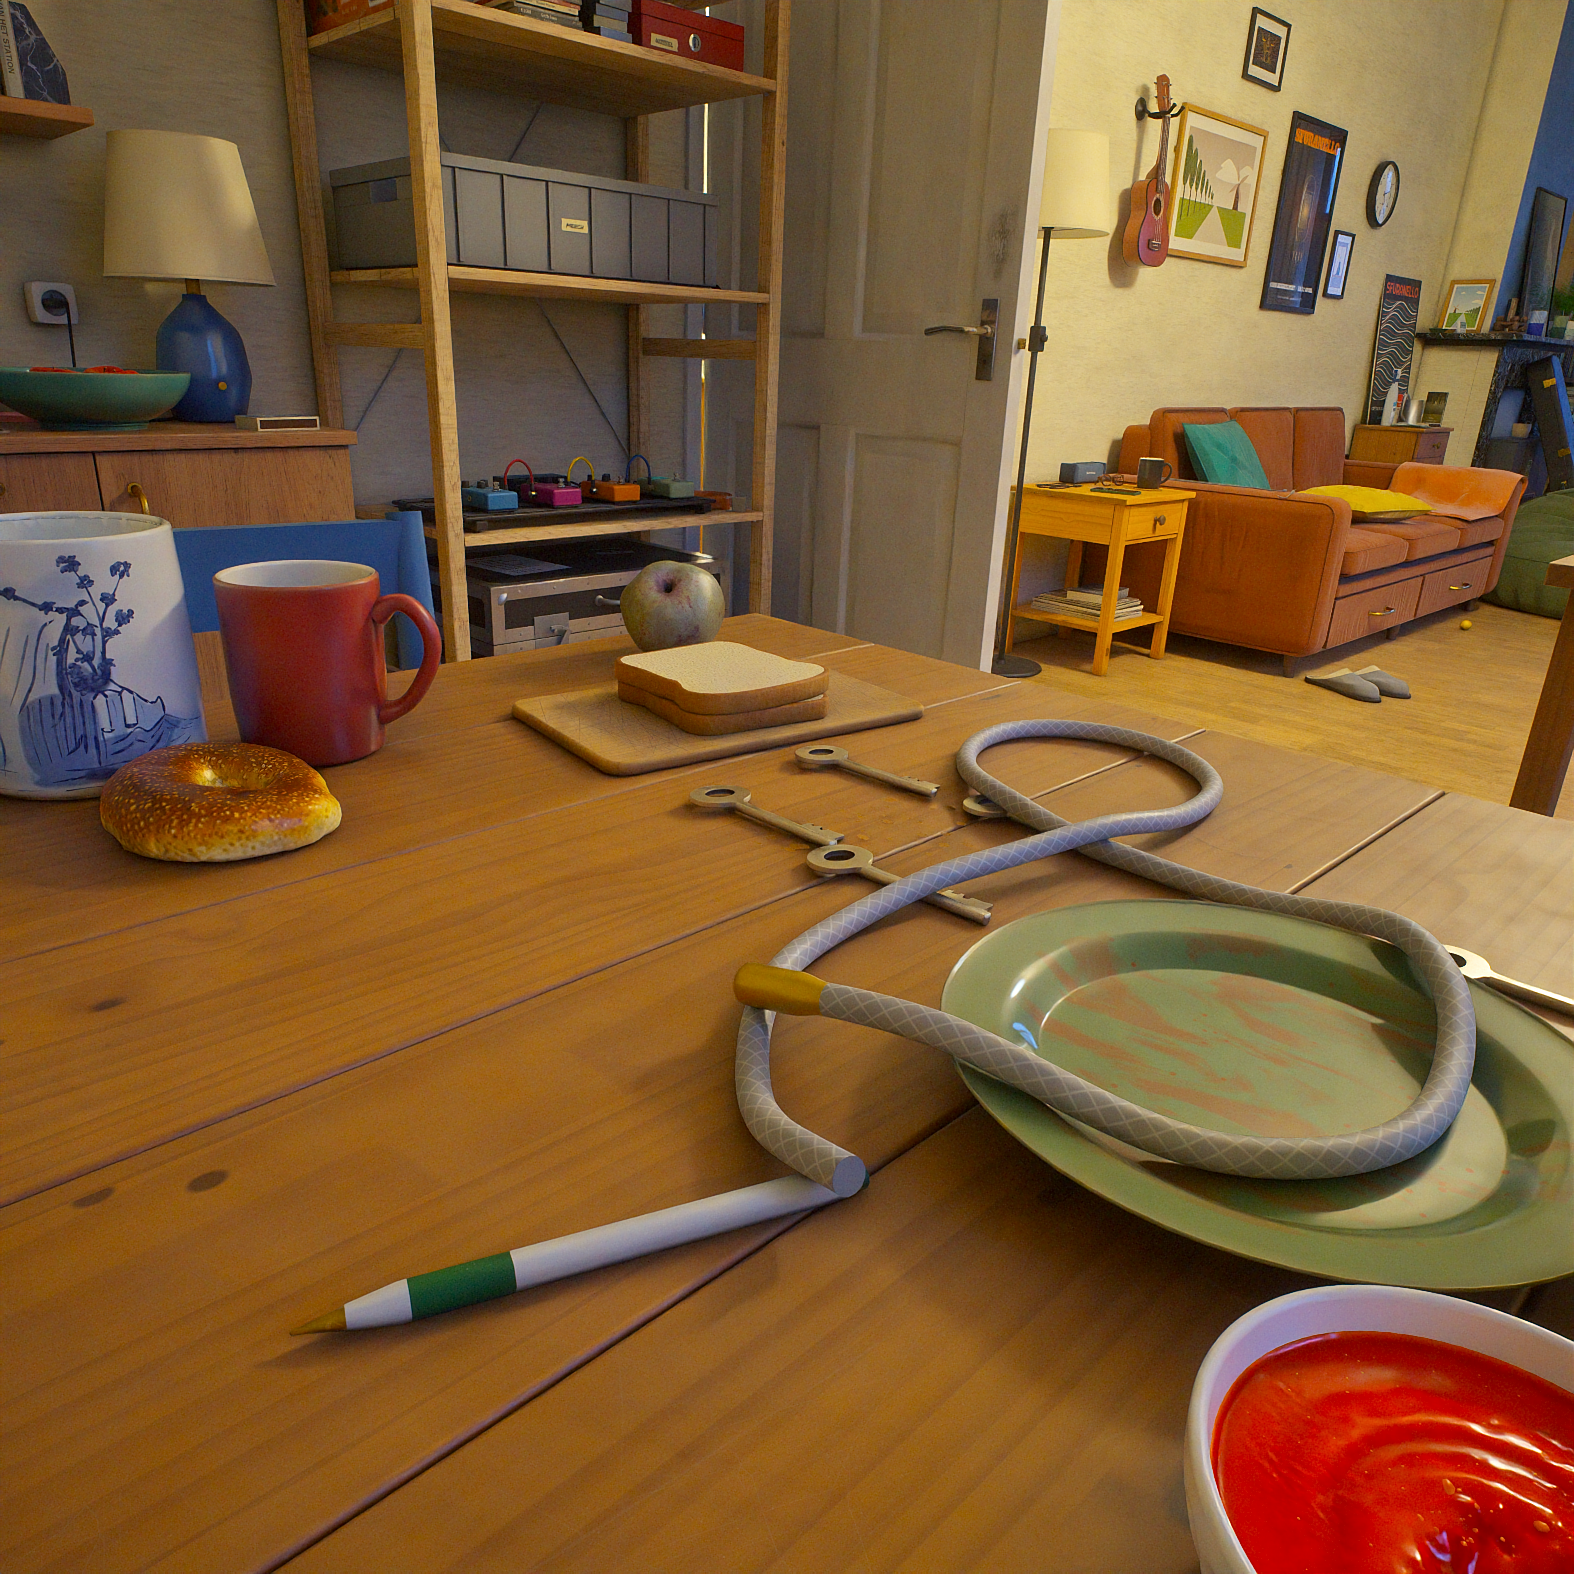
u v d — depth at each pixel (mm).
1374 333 5712
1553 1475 201
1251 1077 356
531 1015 391
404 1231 294
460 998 399
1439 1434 208
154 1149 320
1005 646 3877
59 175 1901
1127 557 4184
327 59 2128
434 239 1863
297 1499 225
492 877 491
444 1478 230
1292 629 3818
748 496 2902
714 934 450
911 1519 226
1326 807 607
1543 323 5999
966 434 2345
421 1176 314
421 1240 291
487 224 1947
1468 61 5571
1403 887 515
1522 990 423
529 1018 389
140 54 1931
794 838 542
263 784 536
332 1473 231
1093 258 3931
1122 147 3868
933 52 2216
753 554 2588
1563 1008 415
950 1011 364
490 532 2110
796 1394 252
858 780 620
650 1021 390
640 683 697
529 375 2593
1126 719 746
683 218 2211
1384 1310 231
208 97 2015
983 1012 368
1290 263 4889
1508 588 5186
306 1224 295
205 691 1865
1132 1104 317
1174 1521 227
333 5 2001
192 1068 356
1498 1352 226
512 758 633
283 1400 246
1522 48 5671
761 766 636
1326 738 3275
